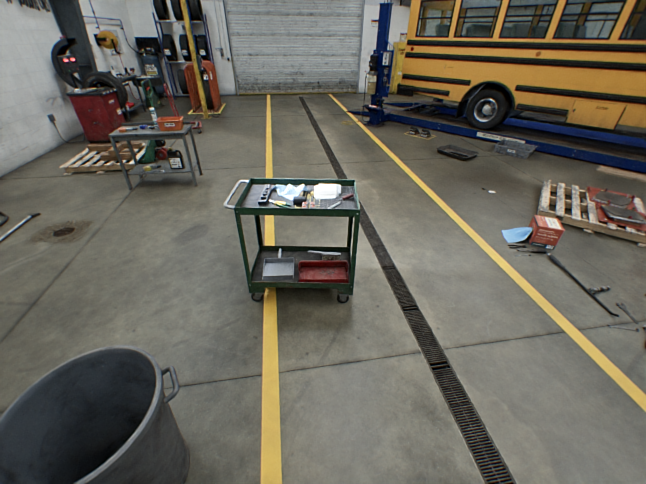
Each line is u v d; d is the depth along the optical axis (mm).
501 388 1827
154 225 3334
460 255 2934
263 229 3289
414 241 3126
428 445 1568
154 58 9126
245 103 9266
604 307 2370
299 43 9942
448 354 2018
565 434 1618
